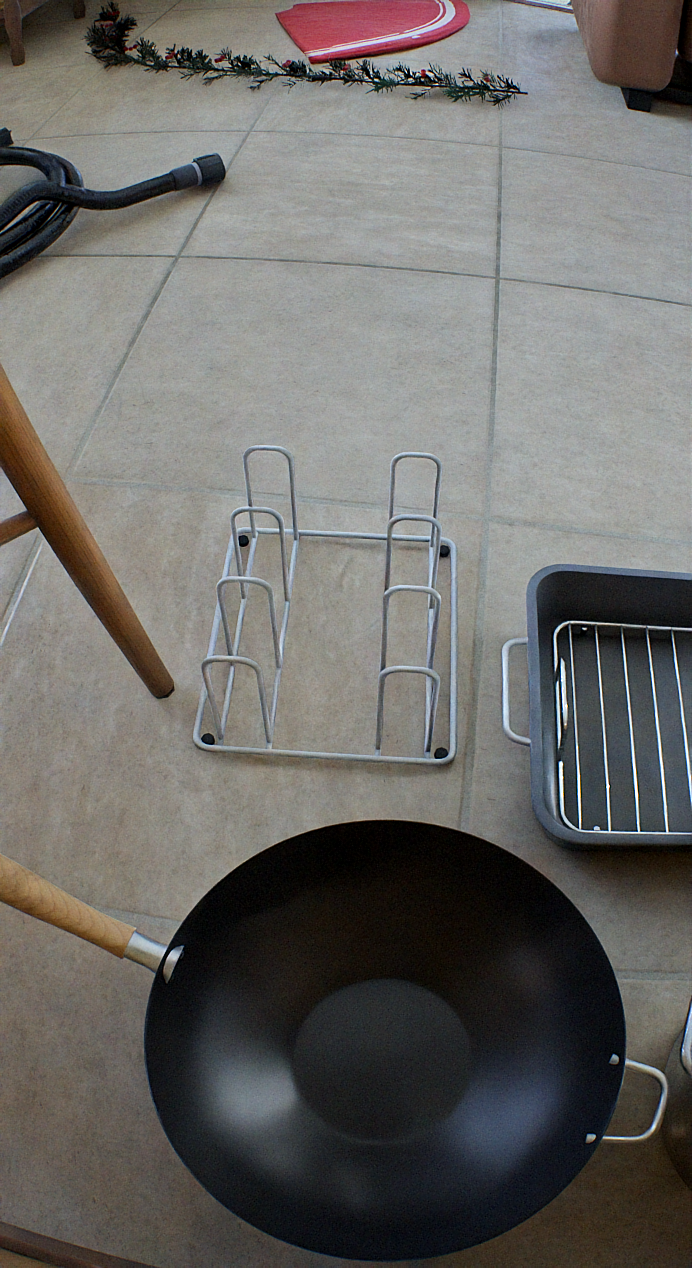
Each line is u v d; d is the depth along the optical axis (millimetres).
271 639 856
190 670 834
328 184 1398
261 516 949
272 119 1574
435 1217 505
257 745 788
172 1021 574
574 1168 494
